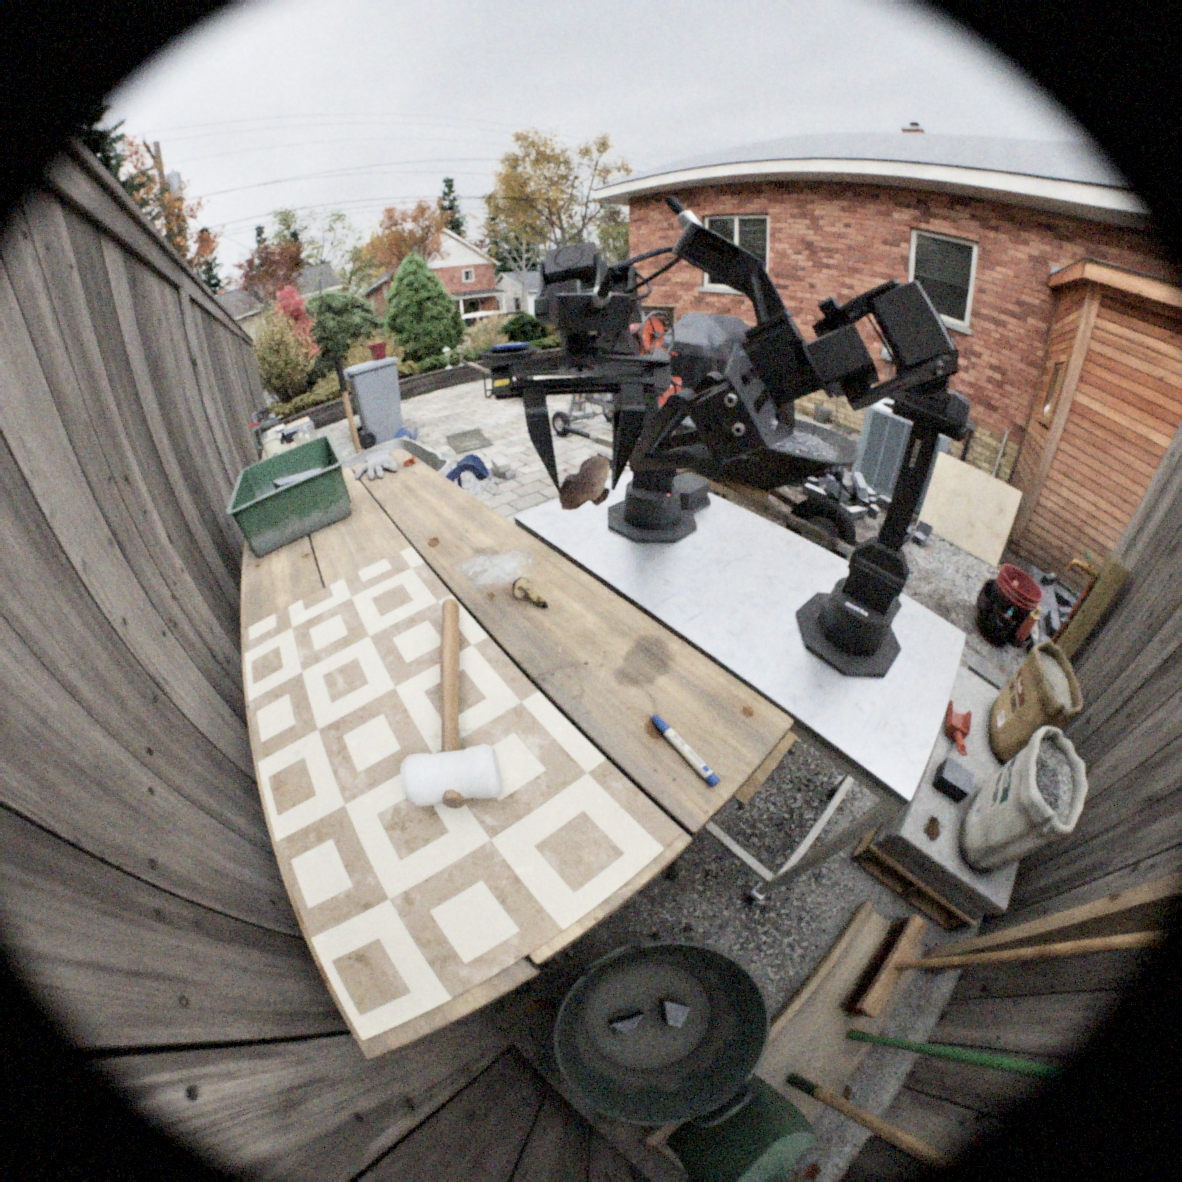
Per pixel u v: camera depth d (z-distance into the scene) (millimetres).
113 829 145
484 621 630
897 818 794
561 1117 347
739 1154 202
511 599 668
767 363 200
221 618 675
